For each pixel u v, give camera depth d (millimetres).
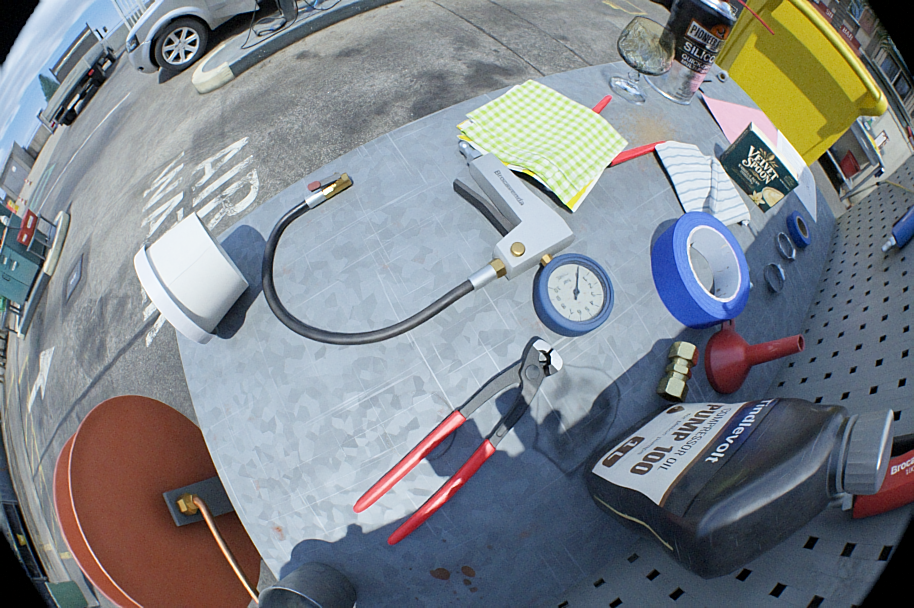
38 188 2315
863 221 191
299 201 317
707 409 169
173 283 190
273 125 1510
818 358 181
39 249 1169
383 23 1834
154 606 94
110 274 1283
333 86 1584
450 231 300
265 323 278
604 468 197
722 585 91
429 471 239
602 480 190
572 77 374
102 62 3192
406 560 214
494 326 273
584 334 258
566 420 248
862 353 108
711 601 85
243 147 1475
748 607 56
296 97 1578
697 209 299
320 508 228
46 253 1281
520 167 300
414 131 341
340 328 275
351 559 213
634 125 346
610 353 263
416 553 216
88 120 2461
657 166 325
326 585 177
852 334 137
